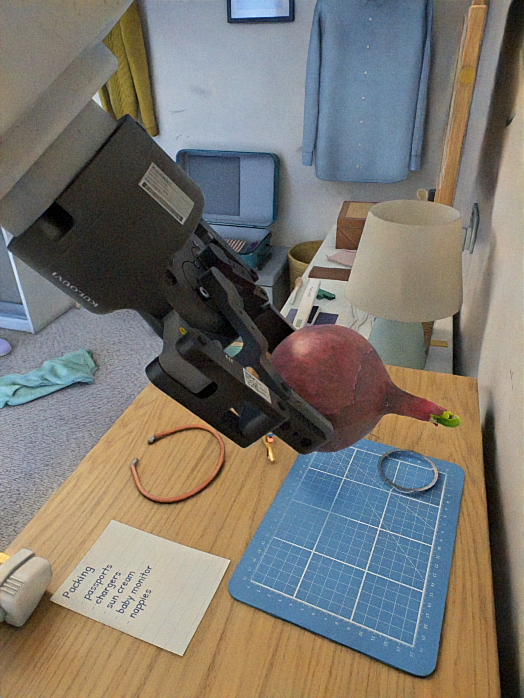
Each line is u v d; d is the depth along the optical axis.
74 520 0.512
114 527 0.501
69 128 0.182
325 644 0.403
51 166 0.180
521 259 0.638
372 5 1.950
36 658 0.398
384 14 1.955
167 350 0.190
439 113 2.209
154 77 2.503
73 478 0.561
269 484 0.549
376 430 0.620
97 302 0.209
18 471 1.887
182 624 0.418
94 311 0.218
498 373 0.676
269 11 2.199
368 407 0.264
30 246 0.191
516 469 0.508
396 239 0.815
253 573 0.455
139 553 0.477
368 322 1.245
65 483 0.555
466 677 0.381
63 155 0.181
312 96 2.150
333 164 2.272
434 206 0.910
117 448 0.601
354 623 0.414
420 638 0.403
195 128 2.568
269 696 0.372
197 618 0.422
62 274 0.200
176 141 2.632
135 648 0.403
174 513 0.517
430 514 0.507
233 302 0.231
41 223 0.186
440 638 0.406
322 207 2.571
